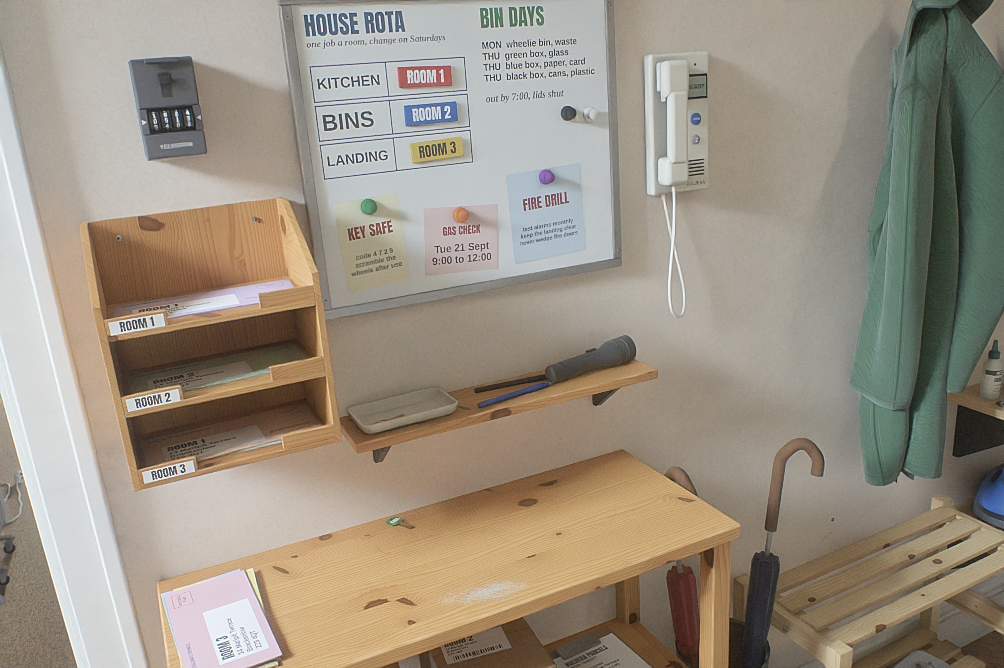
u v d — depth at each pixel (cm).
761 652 152.3
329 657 99.1
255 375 102.4
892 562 167.7
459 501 134.5
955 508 197.5
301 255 102.7
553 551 118.2
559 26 122.8
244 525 121.7
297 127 109.5
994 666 205.8
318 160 112.3
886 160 153.2
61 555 109.9
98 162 101.7
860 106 154.4
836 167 155.5
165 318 93.1
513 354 134.6
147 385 101.5
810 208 155.1
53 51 96.7
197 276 109.6
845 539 184.1
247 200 110.7
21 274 99.8
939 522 181.0
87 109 99.8
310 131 110.8
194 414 113.8
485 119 121.3
